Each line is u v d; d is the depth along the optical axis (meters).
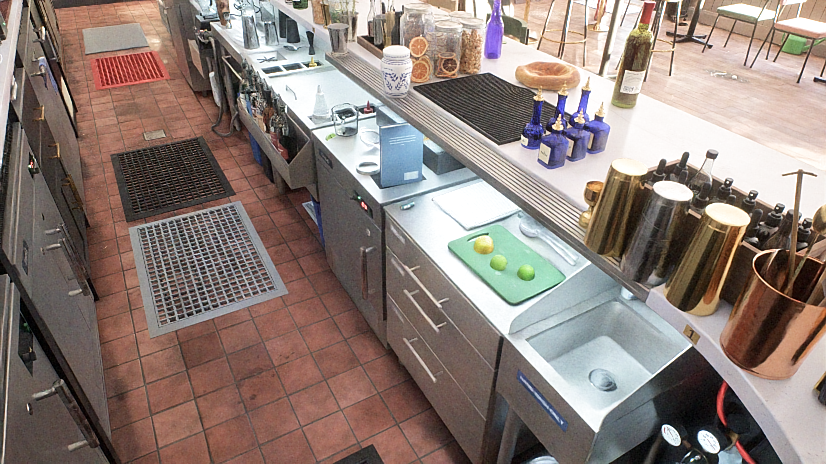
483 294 1.378
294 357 2.167
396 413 1.962
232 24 3.434
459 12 1.840
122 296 2.440
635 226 0.957
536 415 1.237
